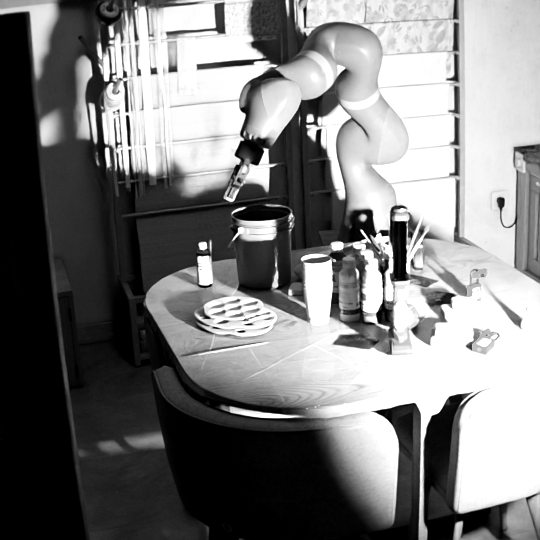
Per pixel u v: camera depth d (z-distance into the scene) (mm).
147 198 4402
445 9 4499
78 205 4452
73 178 4410
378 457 2370
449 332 2579
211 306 2853
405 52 4519
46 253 1181
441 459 2644
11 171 1150
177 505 3369
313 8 4334
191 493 2503
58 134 4334
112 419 3955
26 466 1281
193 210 4474
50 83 4258
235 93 4364
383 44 4469
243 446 2333
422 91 4578
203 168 4429
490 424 2419
